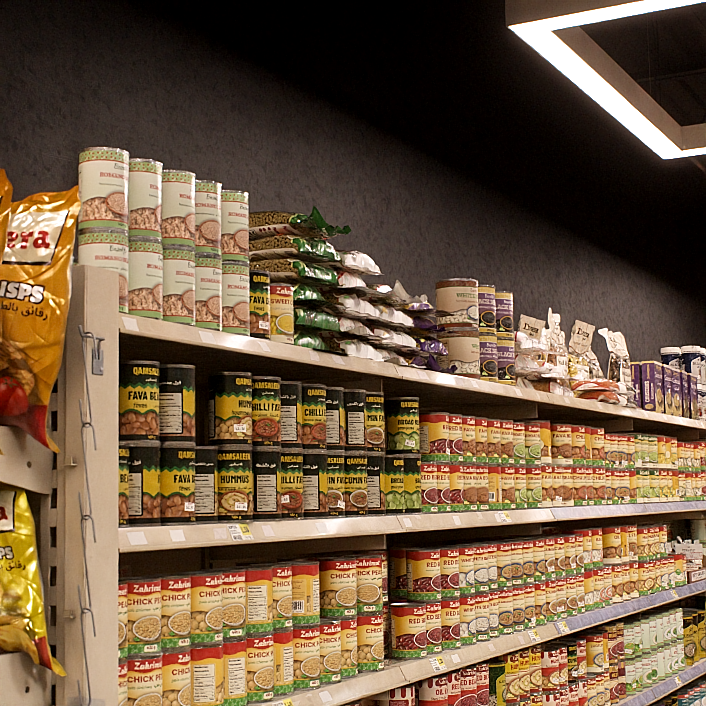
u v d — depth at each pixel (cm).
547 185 673.9
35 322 164.2
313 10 460.6
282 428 230.6
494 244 601.1
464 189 573.5
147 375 194.0
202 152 392.0
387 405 275.2
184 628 197.3
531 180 652.4
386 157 505.3
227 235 217.1
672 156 555.2
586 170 736.0
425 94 542.8
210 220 210.9
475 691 291.7
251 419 215.3
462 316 306.2
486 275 589.6
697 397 506.1
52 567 174.4
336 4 476.7
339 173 469.7
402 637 269.5
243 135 413.4
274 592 223.6
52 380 165.6
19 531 166.7
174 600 196.7
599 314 739.1
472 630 293.7
